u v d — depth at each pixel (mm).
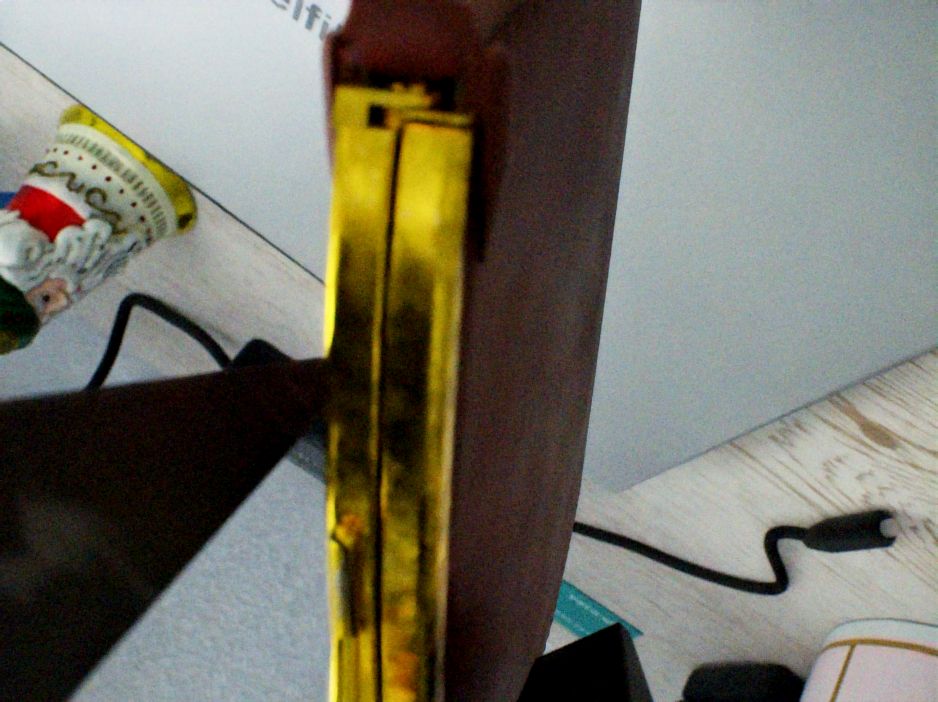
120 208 341
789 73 162
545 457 87
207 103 260
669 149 188
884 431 257
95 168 337
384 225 51
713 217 196
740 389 234
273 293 384
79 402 50
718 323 220
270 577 517
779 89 165
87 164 337
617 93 89
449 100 51
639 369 250
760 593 354
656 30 169
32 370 520
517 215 60
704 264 208
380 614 63
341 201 51
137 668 481
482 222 54
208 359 479
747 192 186
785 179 179
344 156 50
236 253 374
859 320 197
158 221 355
